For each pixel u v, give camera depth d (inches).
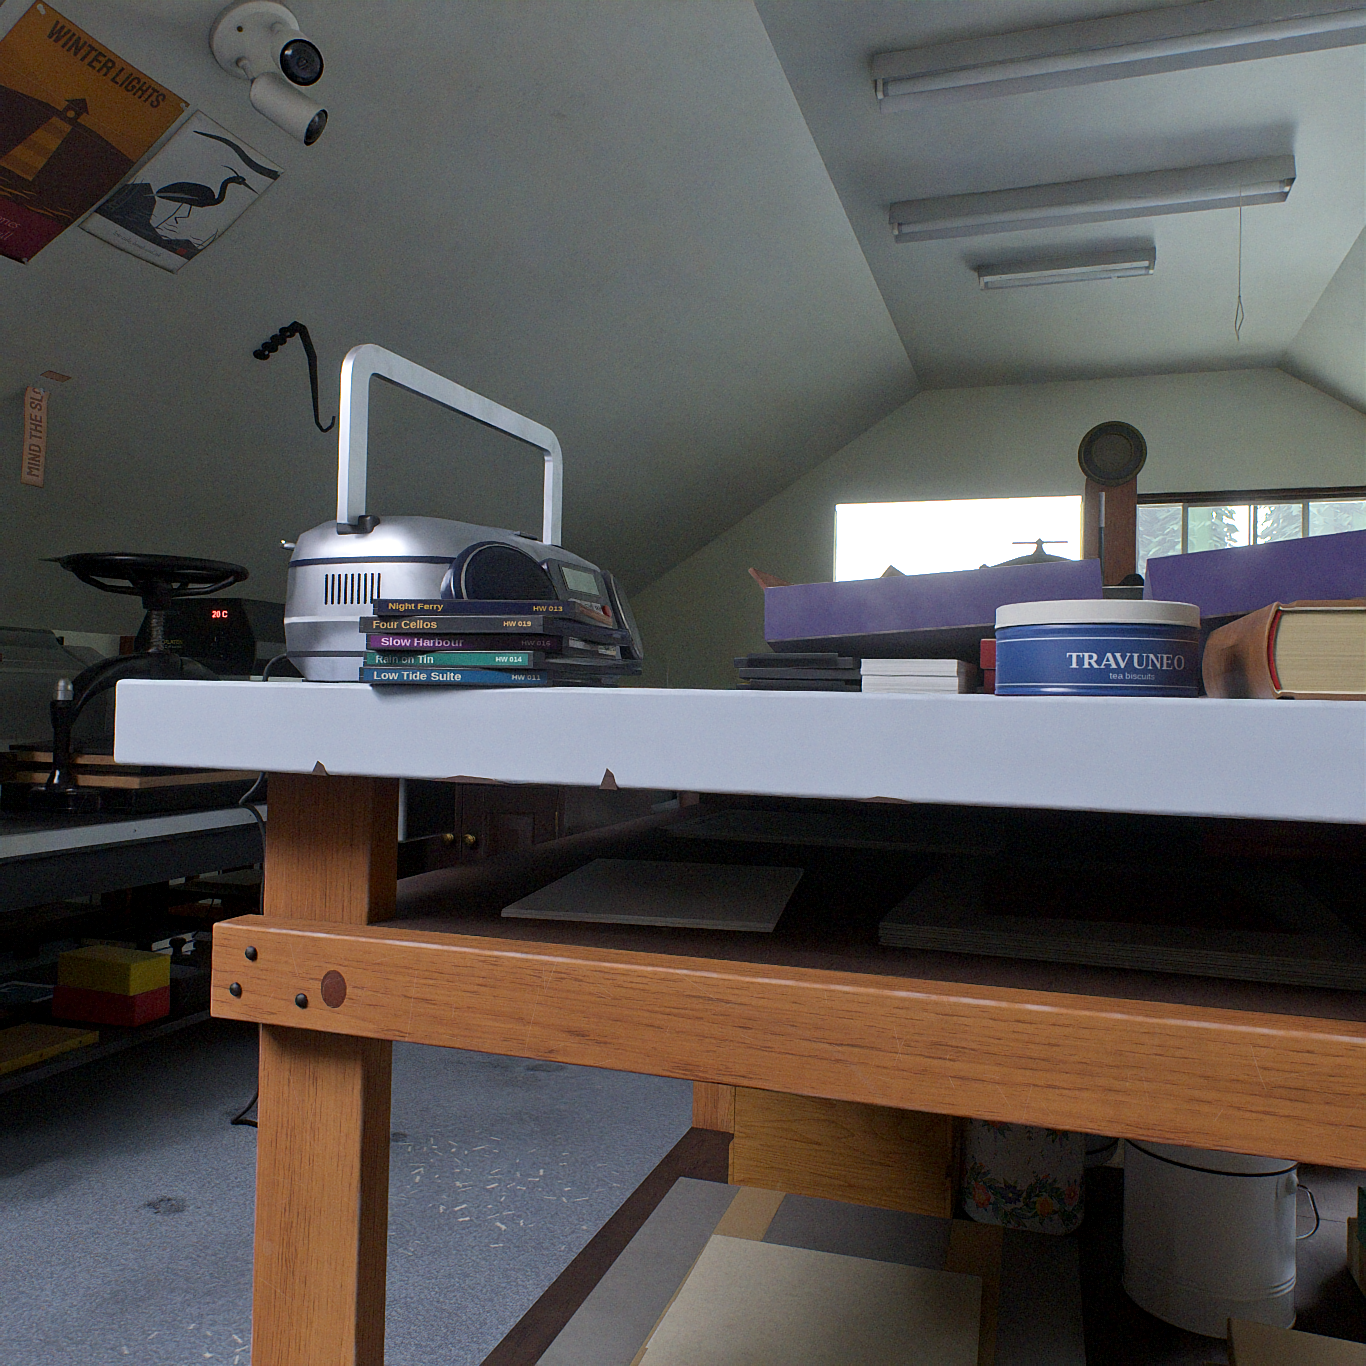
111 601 144.74
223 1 81.46
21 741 116.83
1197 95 125.81
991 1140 57.40
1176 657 22.97
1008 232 163.07
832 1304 46.38
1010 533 239.72
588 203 124.91
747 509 253.41
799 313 178.40
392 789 32.41
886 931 29.97
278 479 140.49
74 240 92.79
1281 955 26.88
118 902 130.16
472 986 28.56
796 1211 55.72
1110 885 36.99
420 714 27.23
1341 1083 22.39
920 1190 58.44
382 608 27.11
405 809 40.61
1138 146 137.44
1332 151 137.65
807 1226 54.15
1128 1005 24.44
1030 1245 52.71
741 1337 43.83
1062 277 172.50
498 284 129.21
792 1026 25.93
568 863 43.80
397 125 100.39
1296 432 222.26
